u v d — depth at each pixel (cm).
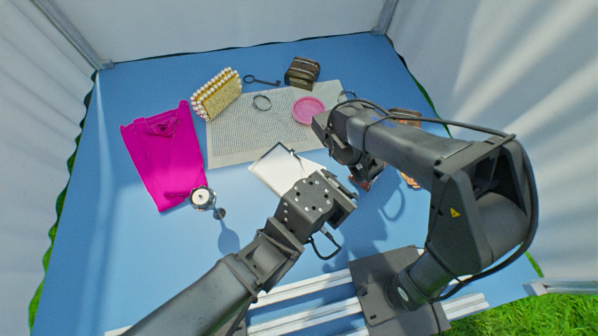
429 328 51.3
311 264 60.2
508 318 122.1
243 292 25.4
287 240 31.2
